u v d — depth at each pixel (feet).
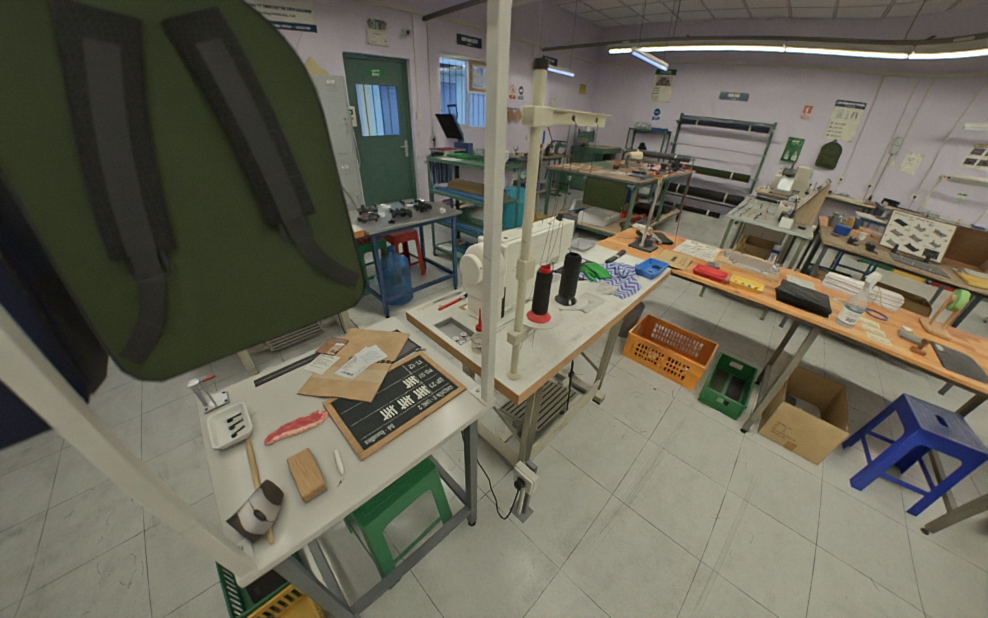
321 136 1.185
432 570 3.442
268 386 2.584
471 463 3.015
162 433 4.719
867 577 3.083
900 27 10.289
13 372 0.620
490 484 4.356
